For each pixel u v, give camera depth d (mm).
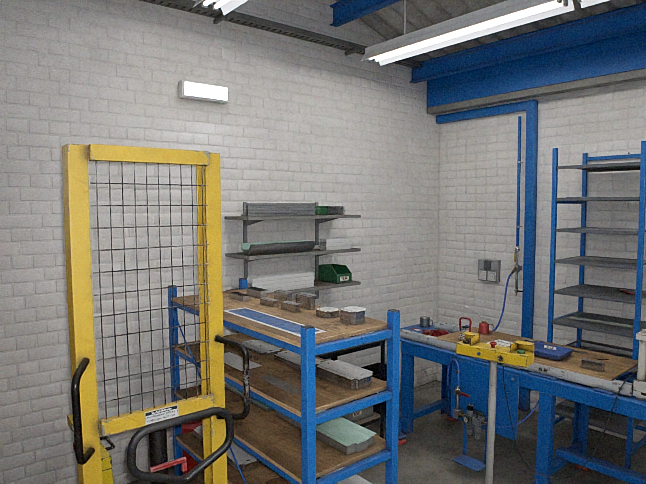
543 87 3925
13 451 2768
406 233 4754
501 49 3957
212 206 1822
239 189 3610
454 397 3426
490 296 4632
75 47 2870
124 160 1587
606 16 3323
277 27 3587
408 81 4671
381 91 4452
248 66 3600
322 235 4115
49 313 2862
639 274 3151
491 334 3652
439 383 5068
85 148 1538
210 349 1846
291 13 3811
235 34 3523
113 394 3117
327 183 4123
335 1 4071
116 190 3068
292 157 3886
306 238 4015
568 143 3999
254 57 3628
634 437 3692
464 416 3249
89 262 1564
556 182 3564
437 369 5153
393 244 4650
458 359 3395
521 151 4322
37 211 2795
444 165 4965
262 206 3376
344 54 4162
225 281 3579
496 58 3996
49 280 2857
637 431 3675
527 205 4230
